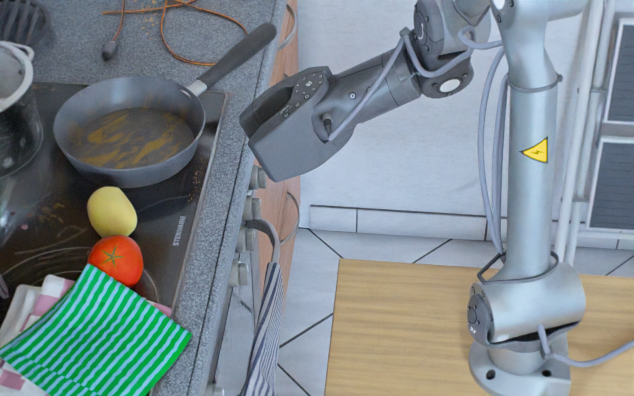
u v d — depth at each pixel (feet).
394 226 8.595
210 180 4.860
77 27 5.734
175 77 5.415
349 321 4.354
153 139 5.020
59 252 4.521
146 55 5.550
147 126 5.088
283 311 7.617
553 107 3.526
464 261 8.453
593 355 4.221
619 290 4.464
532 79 3.451
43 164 4.923
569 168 7.580
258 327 5.054
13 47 4.993
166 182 4.830
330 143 4.365
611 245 8.503
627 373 4.157
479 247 8.561
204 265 4.482
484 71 7.603
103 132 5.058
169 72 5.445
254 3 5.890
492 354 4.094
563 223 7.799
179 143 4.998
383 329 4.322
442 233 8.594
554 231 8.468
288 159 4.313
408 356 4.223
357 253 8.523
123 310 4.193
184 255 4.504
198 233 4.618
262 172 5.385
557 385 4.035
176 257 4.496
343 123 4.161
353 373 4.165
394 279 4.517
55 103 5.244
